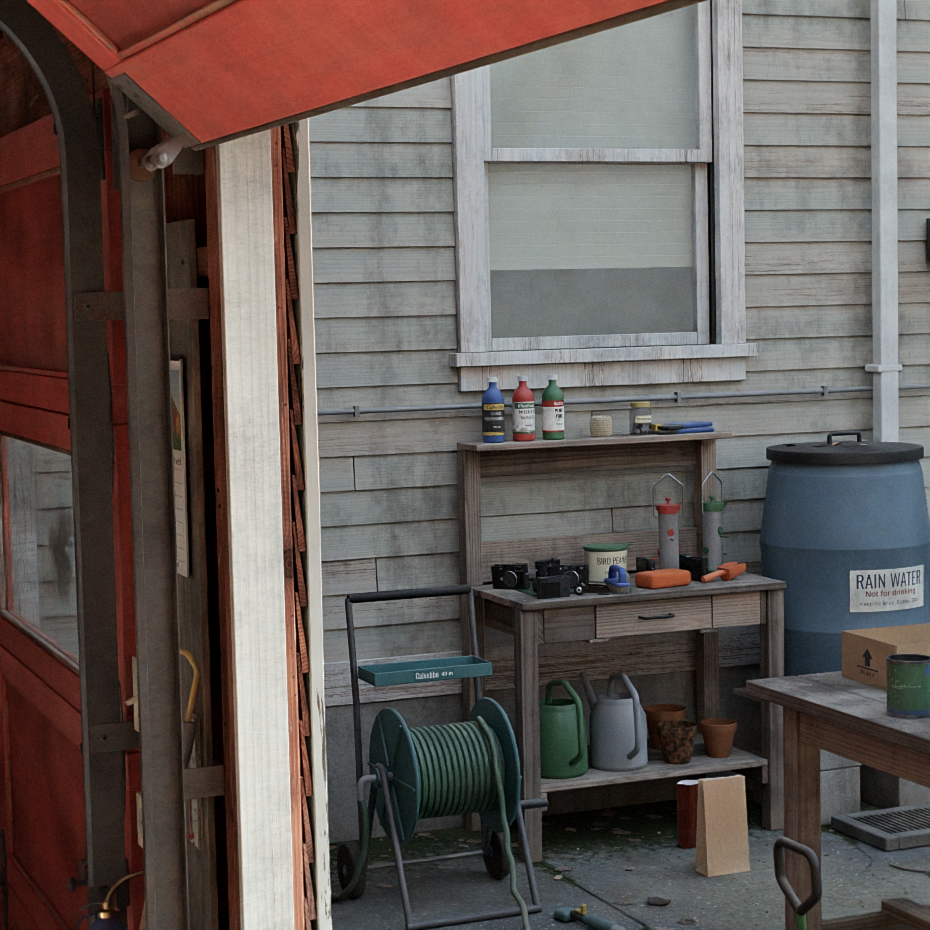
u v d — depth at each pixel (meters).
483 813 6.267
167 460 2.878
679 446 7.217
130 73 2.668
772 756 6.883
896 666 4.802
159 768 2.902
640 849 6.708
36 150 3.776
